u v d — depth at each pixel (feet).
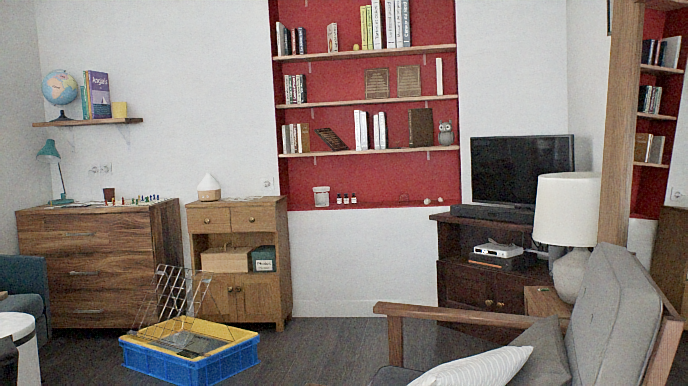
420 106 11.777
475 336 10.120
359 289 11.530
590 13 8.977
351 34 11.832
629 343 3.562
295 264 11.666
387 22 11.022
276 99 11.552
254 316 10.866
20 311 8.171
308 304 11.668
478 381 4.019
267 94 11.409
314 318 11.591
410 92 11.600
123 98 11.837
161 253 10.942
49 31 11.922
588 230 6.547
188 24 11.496
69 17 11.832
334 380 8.676
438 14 11.553
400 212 11.265
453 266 10.390
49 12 11.882
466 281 10.212
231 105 11.533
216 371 8.829
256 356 9.488
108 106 11.765
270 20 11.325
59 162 12.174
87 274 10.839
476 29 10.738
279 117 11.735
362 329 10.812
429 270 11.296
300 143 11.595
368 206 11.409
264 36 11.306
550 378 4.133
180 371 8.784
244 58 11.404
